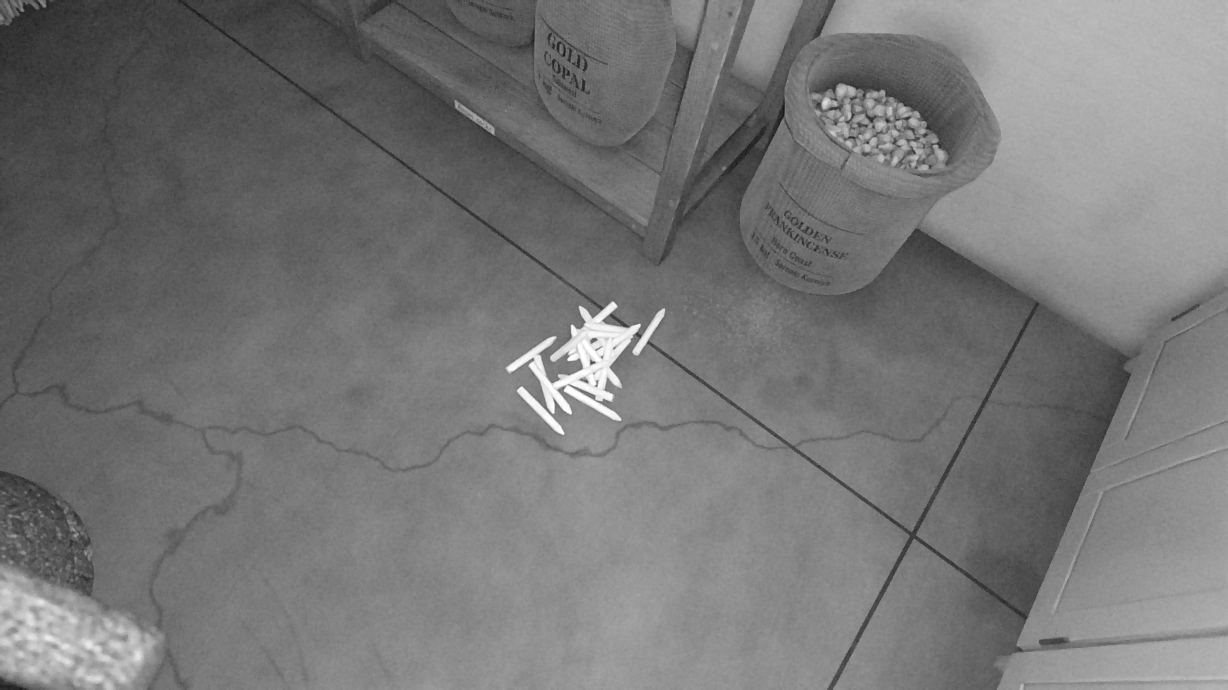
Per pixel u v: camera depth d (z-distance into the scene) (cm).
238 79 145.0
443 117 144.4
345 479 108.2
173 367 114.6
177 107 140.2
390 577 102.1
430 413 114.3
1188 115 97.4
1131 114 101.8
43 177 130.0
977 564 109.5
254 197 131.5
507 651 98.7
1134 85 99.1
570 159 128.5
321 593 100.4
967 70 108.4
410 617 99.8
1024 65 106.5
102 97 140.0
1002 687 92.6
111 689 52.5
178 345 116.5
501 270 128.1
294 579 101.0
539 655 98.8
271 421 111.6
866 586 106.7
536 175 139.1
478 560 104.1
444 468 110.2
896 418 120.2
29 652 51.9
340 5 139.2
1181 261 111.6
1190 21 90.2
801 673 100.3
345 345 118.8
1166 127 100.1
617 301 126.9
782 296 130.1
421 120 143.5
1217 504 80.1
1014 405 123.1
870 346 126.5
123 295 120.0
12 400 110.0
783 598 104.9
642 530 108.0
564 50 113.9
